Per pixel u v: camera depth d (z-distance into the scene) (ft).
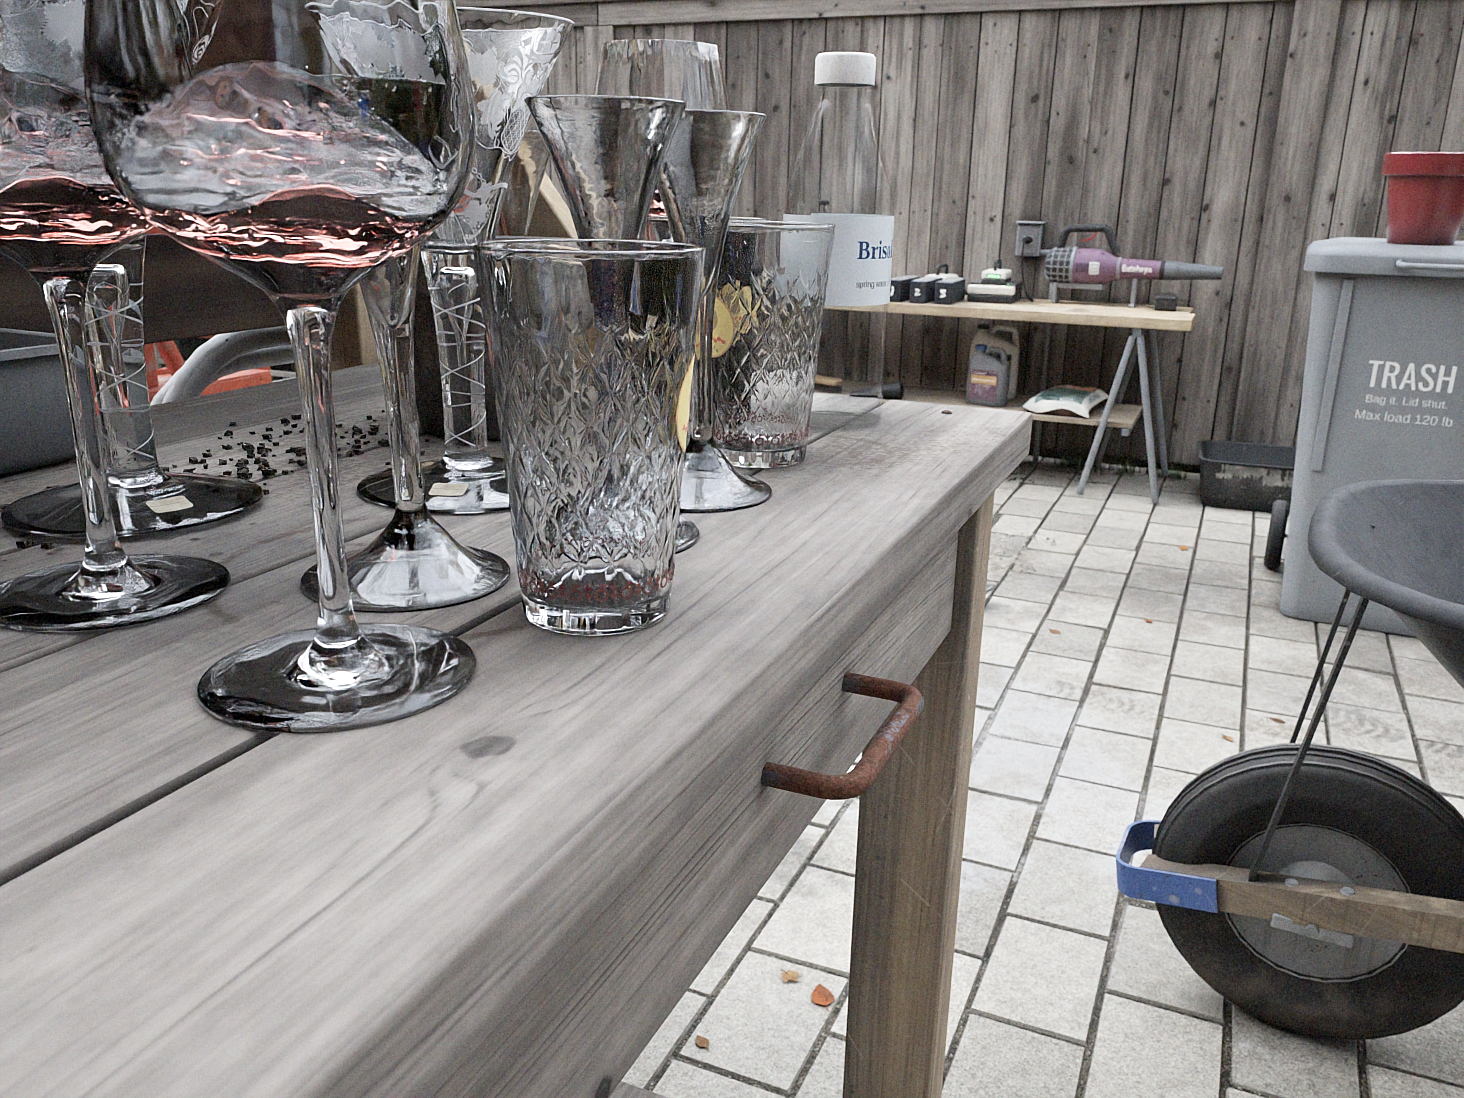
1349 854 4.728
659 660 1.176
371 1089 0.673
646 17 15.876
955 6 14.275
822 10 14.920
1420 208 8.752
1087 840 6.475
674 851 1.287
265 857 0.824
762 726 1.202
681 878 1.316
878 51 14.832
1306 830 4.773
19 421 1.816
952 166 14.852
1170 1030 5.024
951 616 2.505
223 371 3.008
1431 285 8.693
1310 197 13.364
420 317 2.054
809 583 1.411
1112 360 14.711
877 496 1.812
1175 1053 4.892
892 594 1.619
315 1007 0.677
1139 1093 4.673
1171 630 9.595
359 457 1.995
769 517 1.687
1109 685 8.526
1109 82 13.870
